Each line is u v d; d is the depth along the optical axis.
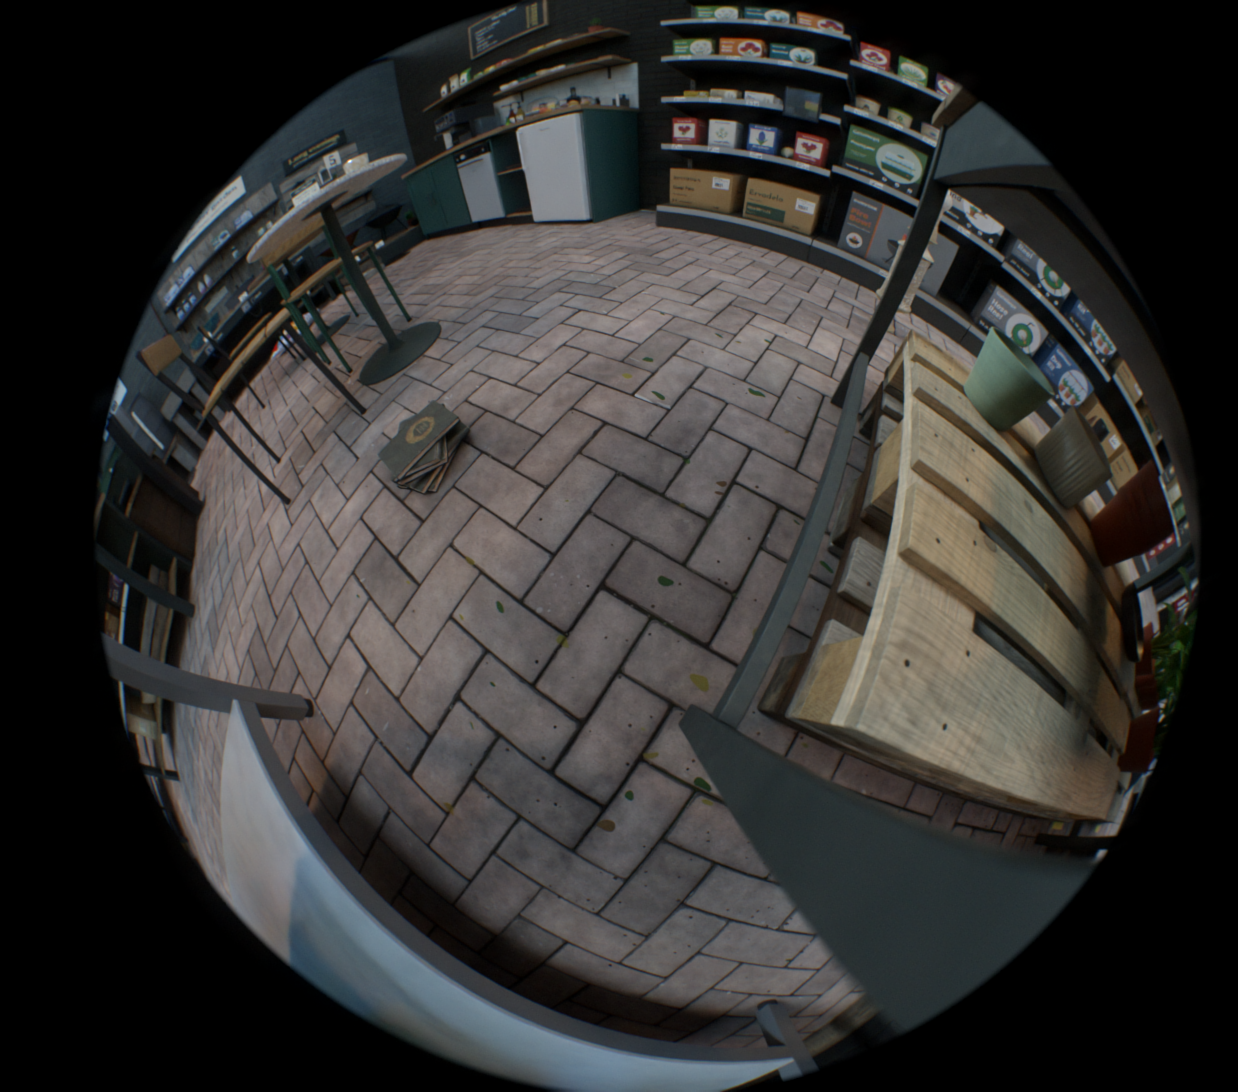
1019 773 0.145
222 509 0.681
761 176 1.102
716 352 0.811
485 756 0.436
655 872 0.354
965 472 0.305
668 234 1.345
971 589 0.242
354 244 1.657
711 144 0.860
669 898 0.330
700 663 0.498
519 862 0.353
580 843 0.379
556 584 0.553
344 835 0.311
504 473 0.651
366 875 0.275
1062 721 0.151
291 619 0.508
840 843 0.057
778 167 0.994
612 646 0.512
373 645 0.500
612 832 0.386
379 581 0.556
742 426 0.694
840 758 0.421
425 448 0.581
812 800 0.085
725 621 0.526
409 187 1.335
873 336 0.521
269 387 1.096
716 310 0.922
